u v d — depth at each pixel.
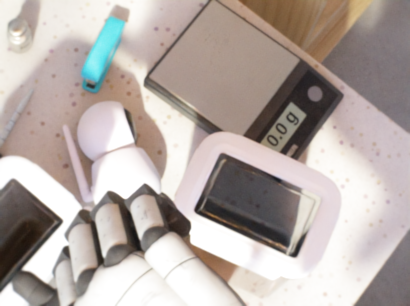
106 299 0.620
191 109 1.074
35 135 1.078
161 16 1.139
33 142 1.075
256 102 1.079
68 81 1.102
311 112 1.096
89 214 0.702
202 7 1.118
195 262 0.614
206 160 0.879
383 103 2.117
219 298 0.606
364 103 1.130
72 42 1.118
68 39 1.118
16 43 1.078
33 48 1.110
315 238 0.866
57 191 0.856
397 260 2.007
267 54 1.099
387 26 2.178
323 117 1.101
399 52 2.161
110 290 0.619
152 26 1.134
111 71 1.111
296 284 1.055
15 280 0.698
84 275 0.636
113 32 1.087
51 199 0.854
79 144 1.042
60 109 1.091
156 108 1.102
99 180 1.008
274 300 1.047
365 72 2.136
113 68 1.112
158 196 0.675
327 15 1.543
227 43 1.098
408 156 1.115
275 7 1.416
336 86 1.133
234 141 0.887
